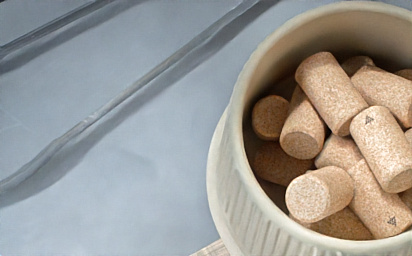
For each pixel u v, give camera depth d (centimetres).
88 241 75.9
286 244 62.9
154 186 76.4
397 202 63.5
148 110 77.2
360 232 65.3
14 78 77.7
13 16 78.3
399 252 61.6
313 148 65.8
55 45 78.0
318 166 66.1
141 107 77.2
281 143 66.1
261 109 68.3
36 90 77.5
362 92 65.5
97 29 78.1
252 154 73.2
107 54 77.8
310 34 65.1
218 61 77.6
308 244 60.7
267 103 68.3
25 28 78.2
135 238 75.9
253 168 73.1
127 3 78.3
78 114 77.2
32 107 77.4
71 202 76.4
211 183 73.3
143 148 76.8
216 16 78.1
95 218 76.2
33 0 78.5
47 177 76.6
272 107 68.3
